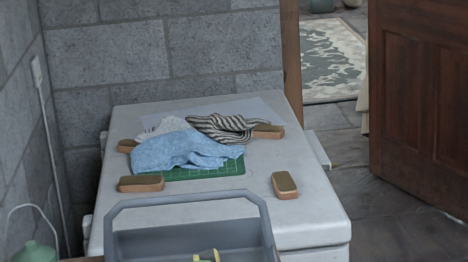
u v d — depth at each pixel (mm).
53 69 2599
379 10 3493
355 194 3682
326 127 4562
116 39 2581
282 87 2701
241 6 2578
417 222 3370
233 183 1912
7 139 1916
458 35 3063
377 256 3127
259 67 2665
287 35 2660
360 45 6222
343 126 4553
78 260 1549
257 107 2446
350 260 3113
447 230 3284
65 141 2699
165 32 2589
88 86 2634
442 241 3200
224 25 2598
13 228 1879
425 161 3451
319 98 5040
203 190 1887
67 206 2705
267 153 2079
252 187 1881
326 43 6368
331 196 1800
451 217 3389
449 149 3288
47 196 2363
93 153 2725
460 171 3260
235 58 2645
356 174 3897
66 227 2640
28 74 2262
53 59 2586
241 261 1485
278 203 1787
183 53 2621
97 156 2730
